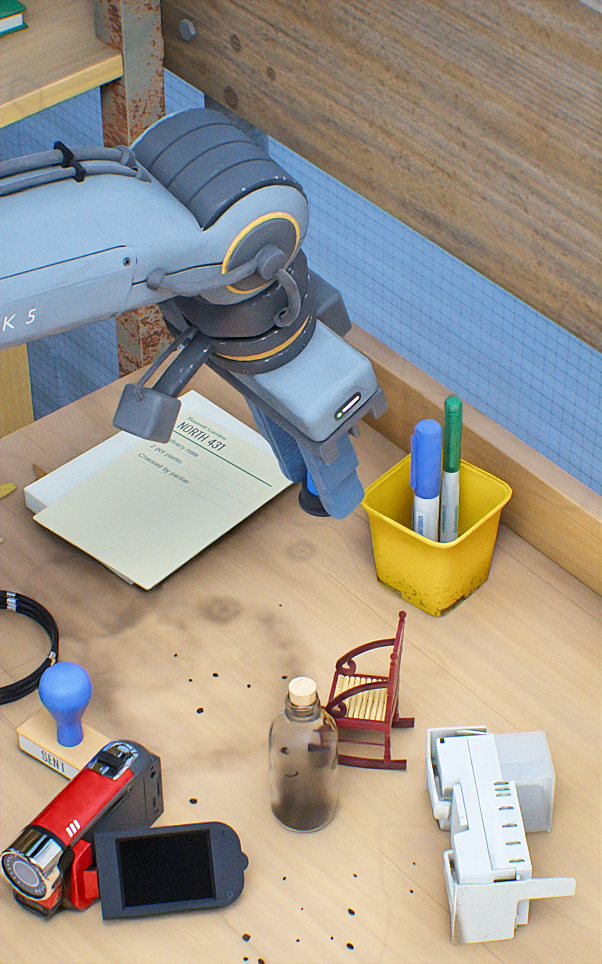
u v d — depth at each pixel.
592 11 1.466
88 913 1.429
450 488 1.586
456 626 1.605
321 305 1.355
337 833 1.473
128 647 1.594
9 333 1.156
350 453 1.434
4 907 1.433
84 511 1.667
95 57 1.753
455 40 1.581
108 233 1.175
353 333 1.740
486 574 1.630
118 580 1.642
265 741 1.531
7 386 2.065
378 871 1.451
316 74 1.718
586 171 1.534
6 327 1.152
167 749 1.527
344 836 1.472
